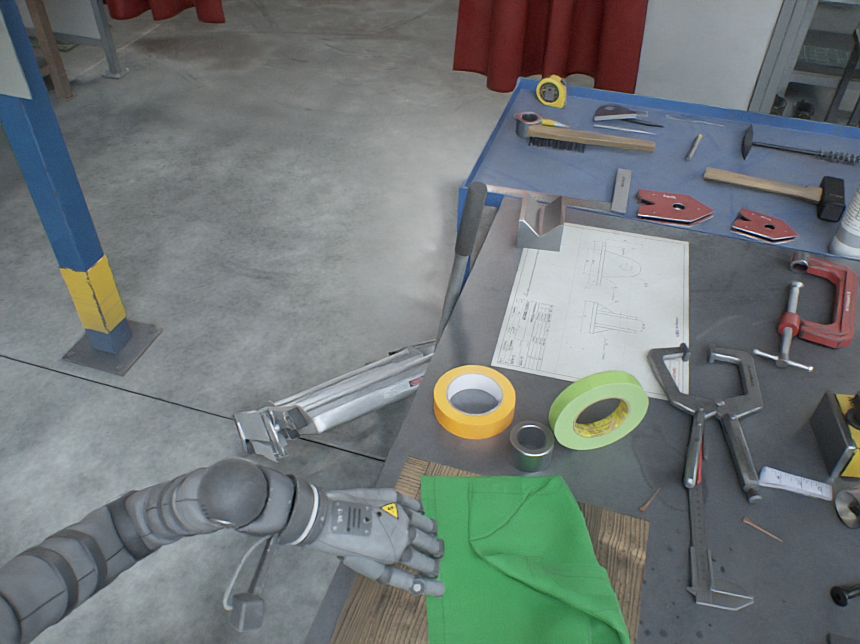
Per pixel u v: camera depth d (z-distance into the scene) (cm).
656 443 103.3
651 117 184.9
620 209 151.7
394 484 97.5
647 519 94.2
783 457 101.8
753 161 169.4
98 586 75.9
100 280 212.5
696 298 126.8
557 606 84.2
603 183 161.4
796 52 344.2
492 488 96.4
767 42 276.4
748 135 175.0
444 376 108.1
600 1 290.6
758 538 92.4
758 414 107.5
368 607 84.6
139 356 228.3
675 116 185.0
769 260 135.1
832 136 178.9
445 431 104.3
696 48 285.5
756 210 154.4
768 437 104.4
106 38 365.8
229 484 65.0
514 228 141.4
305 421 142.8
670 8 279.2
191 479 70.1
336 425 139.3
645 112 186.4
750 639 82.8
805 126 179.8
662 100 186.4
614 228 142.0
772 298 127.1
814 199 153.5
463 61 311.0
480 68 311.2
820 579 88.4
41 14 331.4
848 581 88.2
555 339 118.6
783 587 87.5
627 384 94.5
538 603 85.0
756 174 165.2
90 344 231.4
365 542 71.0
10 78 167.5
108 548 77.8
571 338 118.8
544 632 81.7
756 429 105.4
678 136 177.7
